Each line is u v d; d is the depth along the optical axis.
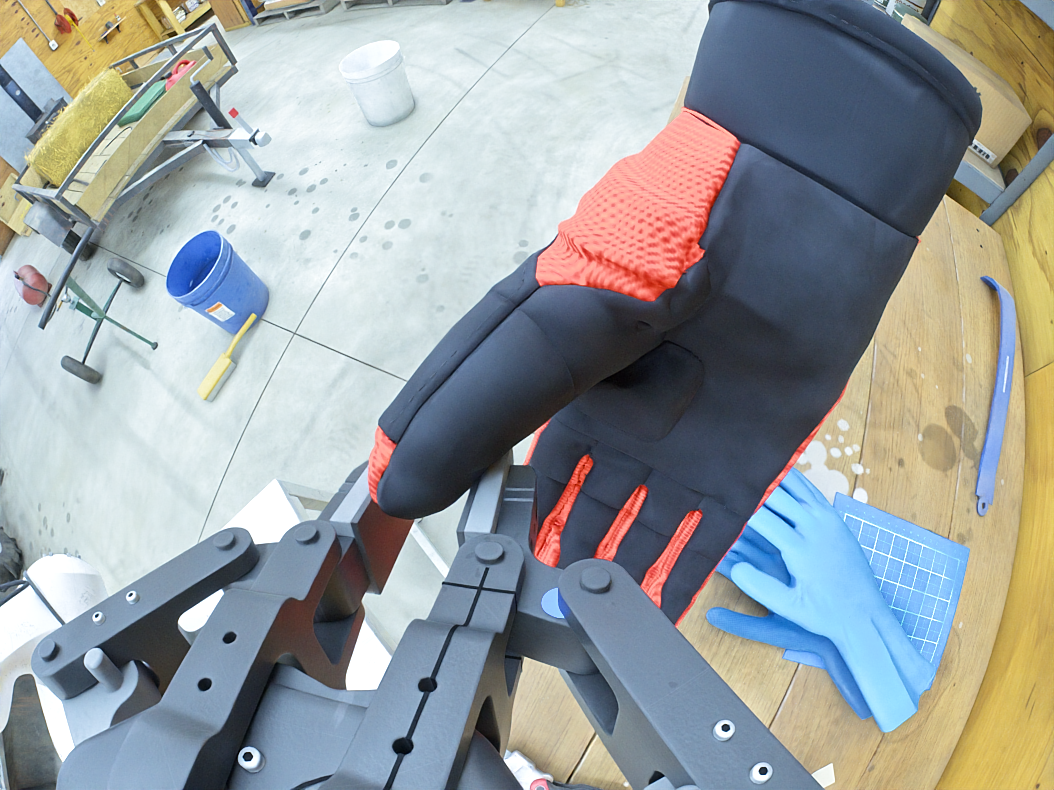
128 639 0.052
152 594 0.060
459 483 0.093
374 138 1.881
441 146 1.804
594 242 0.085
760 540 0.361
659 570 0.147
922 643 0.308
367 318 1.554
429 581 1.263
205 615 0.454
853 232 0.075
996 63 0.367
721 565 0.357
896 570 0.341
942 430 0.379
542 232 1.596
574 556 0.149
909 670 0.259
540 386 0.091
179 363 1.604
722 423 0.122
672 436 0.132
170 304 1.721
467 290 1.547
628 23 2.087
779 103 0.071
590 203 0.089
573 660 0.069
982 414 0.375
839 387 0.099
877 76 0.056
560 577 0.070
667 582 0.143
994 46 0.353
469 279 1.561
